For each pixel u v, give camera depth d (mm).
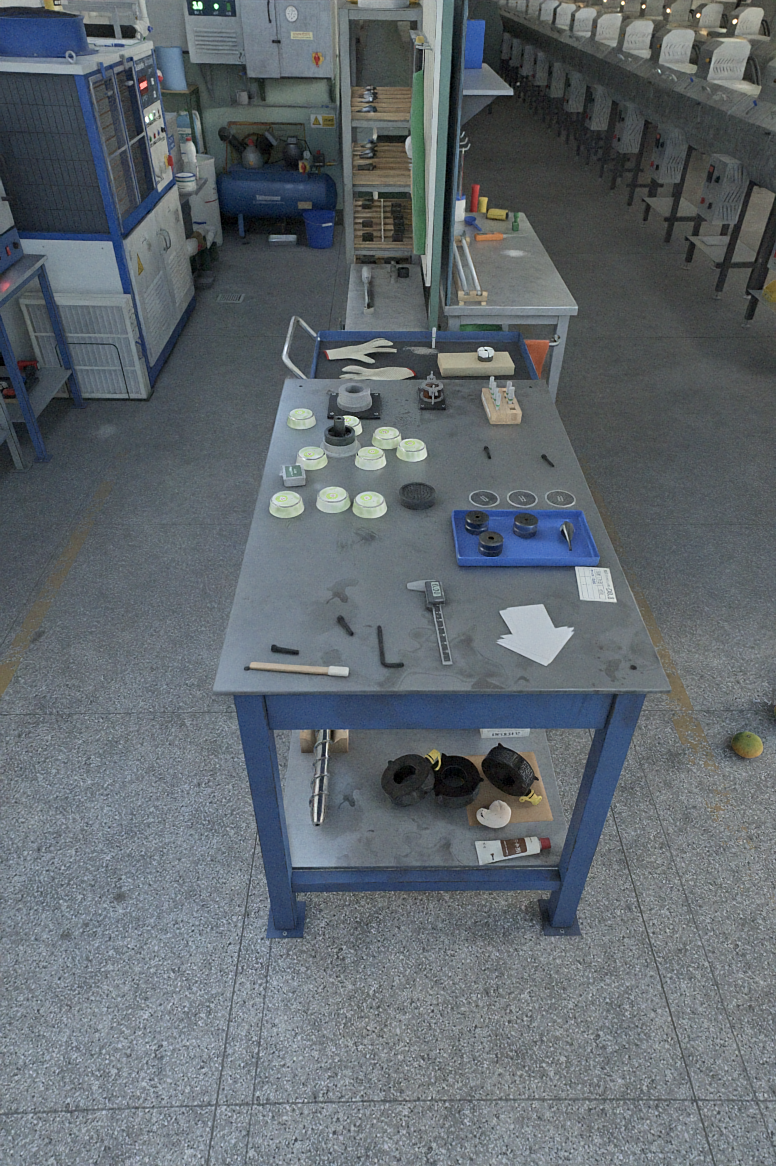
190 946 1729
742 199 4815
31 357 3869
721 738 2218
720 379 4192
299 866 1663
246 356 4371
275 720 1303
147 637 2520
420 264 3173
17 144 3305
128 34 4727
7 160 3343
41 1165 1427
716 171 4845
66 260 3575
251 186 6009
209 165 5715
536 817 1767
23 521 3037
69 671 2394
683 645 2523
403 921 1778
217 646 2490
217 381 4100
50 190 3416
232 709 2278
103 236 3511
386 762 1883
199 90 5999
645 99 6360
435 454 1807
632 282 5492
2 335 3050
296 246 6110
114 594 2691
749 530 3053
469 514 1546
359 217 3545
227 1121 1476
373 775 1852
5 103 3191
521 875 1669
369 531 1553
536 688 1215
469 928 1767
